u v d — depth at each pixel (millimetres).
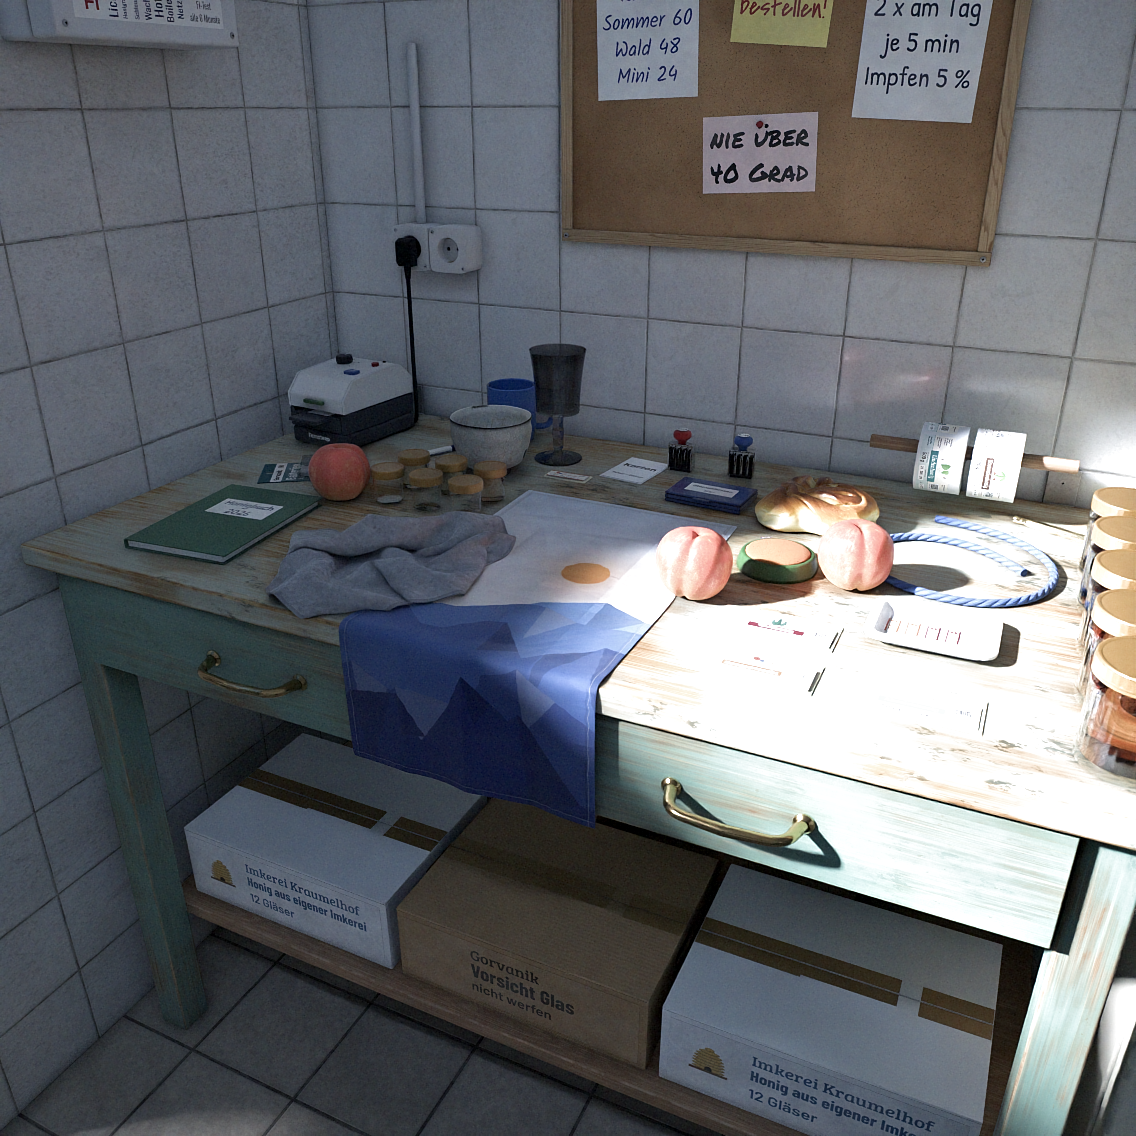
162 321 1444
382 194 1658
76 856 1475
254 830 1518
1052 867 818
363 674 1062
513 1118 1458
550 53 1450
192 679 1216
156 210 1398
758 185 1385
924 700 915
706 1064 1225
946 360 1377
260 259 1600
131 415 1425
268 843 1491
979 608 1088
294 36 1576
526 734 997
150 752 1418
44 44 1201
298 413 1599
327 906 1439
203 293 1505
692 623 1057
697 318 1507
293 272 1675
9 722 1331
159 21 1232
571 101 1449
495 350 1678
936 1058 1150
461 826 1552
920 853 867
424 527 1201
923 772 826
